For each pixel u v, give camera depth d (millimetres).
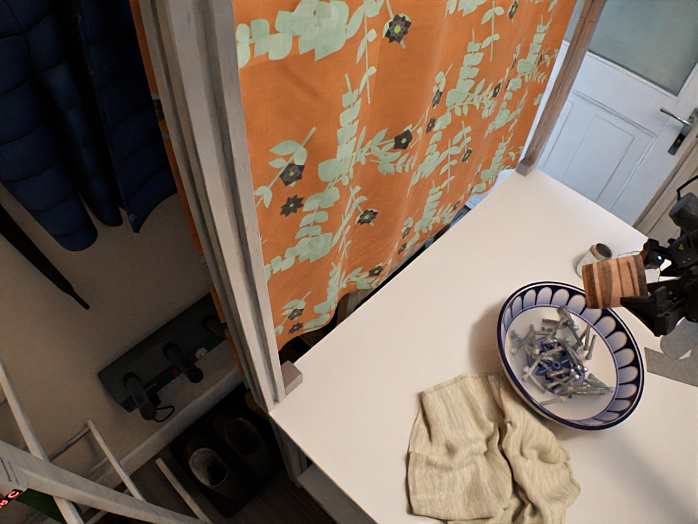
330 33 319
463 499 524
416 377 671
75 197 518
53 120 466
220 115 237
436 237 1203
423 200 761
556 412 610
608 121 1426
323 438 592
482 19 512
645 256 728
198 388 1293
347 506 1033
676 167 1427
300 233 500
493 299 792
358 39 349
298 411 618
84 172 510
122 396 877
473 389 640
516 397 613
